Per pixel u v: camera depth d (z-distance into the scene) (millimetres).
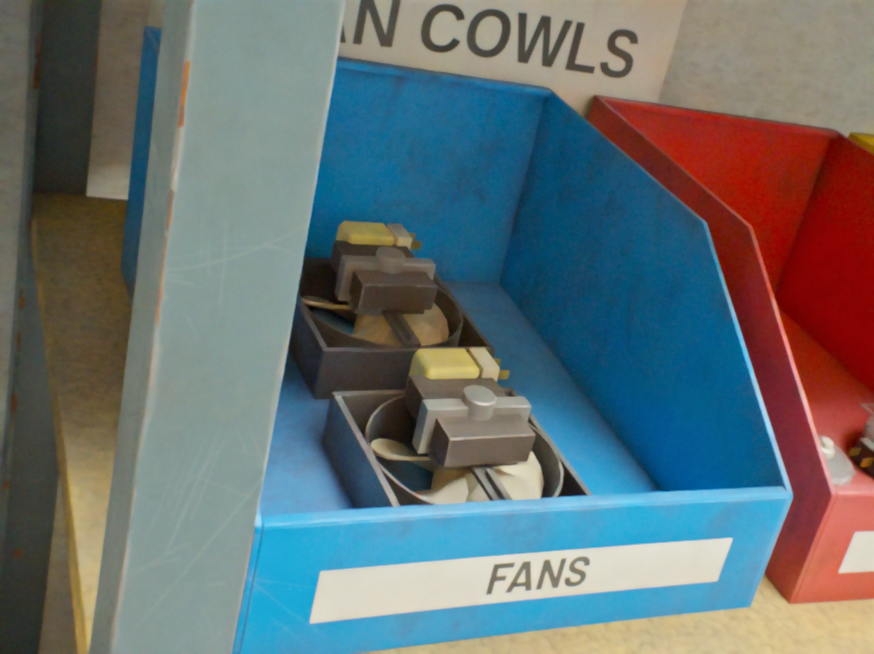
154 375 305
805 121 964
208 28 270
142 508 322
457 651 457
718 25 886
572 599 480
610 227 643
